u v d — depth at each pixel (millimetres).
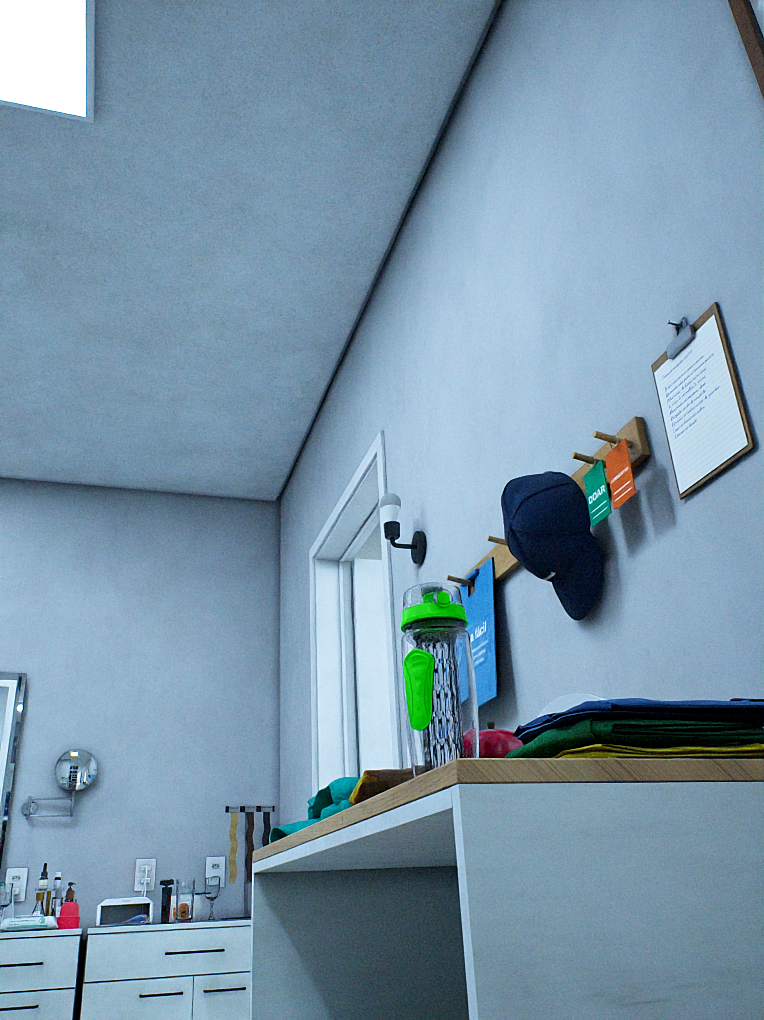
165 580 4139
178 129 2359
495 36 2117
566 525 1429
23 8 1995
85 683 3830
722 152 1228
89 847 3558
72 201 2575
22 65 2126
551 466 1644
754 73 1134
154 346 3240
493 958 687
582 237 1604
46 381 3415
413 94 2293
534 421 1730
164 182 2525
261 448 3982
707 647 1168
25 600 3907
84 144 2390
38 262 2804
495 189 2032
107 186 2529
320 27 2107
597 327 1523
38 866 3476
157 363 3340
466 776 744
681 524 1245
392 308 2785
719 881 772
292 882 1656
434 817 814
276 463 4120
